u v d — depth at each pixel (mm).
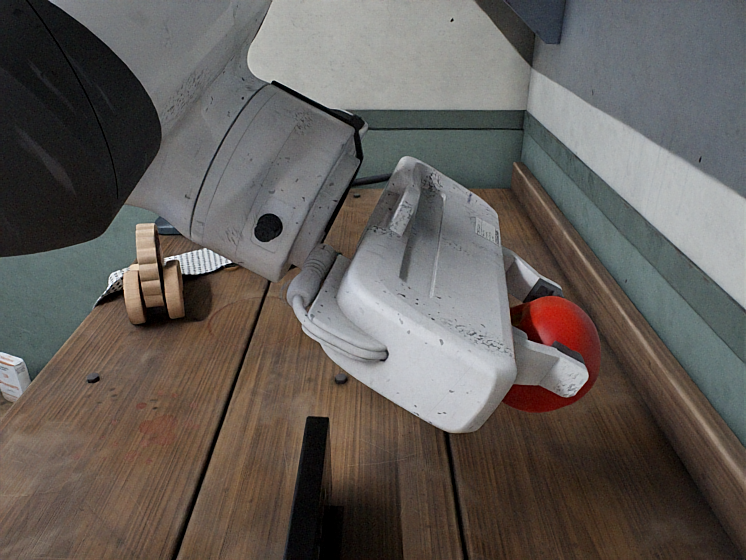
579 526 423
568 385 273
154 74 177
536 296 340
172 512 434
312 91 1037
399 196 317
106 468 472
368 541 413
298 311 215
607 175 683
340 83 1031
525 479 463
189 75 195
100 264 1192
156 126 185
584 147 759
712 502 434
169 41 180
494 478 464
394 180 324
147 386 566
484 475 466
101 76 157
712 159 470
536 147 985
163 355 612
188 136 257
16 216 157
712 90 470
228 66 256
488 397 216
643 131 592
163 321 671
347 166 281
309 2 973
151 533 417
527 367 263
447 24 987
